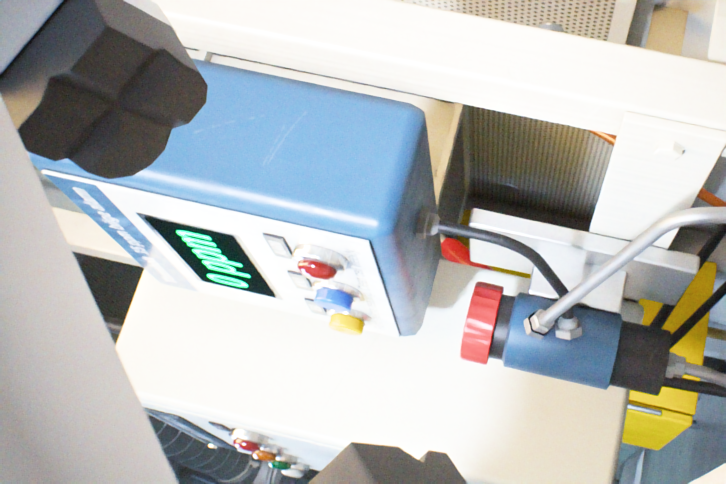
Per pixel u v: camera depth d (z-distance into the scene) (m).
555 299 0.650
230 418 0.722
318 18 0.508
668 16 1.173
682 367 0.639
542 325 0.620
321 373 0.731
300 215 0.495
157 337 0.742
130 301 2.375
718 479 0.118
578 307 0.646
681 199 0.560
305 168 0.499
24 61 0.113
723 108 0.488
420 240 0.589
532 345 0.630
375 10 0.510
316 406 0.722
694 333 1.620
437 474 0.084
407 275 0.573
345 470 0.077
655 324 0.794
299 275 0.581
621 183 0.559
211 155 0.502
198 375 0.731
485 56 0.499
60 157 0.116
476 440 0.712
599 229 0.633
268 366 0.733
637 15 1.209
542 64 0.497
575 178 1.632
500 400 0.723
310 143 0.504
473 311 0.635
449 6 1.230
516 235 0.640
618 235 0.635
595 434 0.713
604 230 0.633
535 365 0.636
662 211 0.582
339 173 0.498
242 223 0.515
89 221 1.058
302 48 0.509
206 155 0.502
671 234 0.613
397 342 0.739
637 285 0.677
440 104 1.372
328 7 0.511
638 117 0.488
